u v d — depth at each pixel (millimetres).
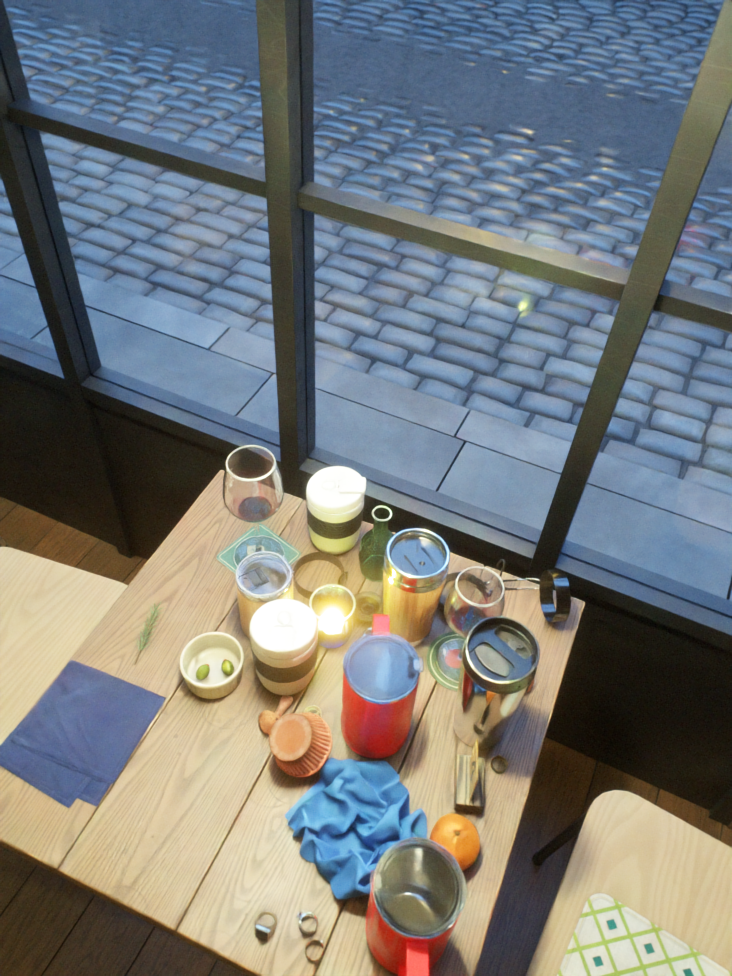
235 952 873
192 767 1003
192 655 1086
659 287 990
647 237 955
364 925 895
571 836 1495
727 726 1533
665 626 1421
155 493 1884
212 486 1312
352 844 948
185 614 1148
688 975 1147
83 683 1068
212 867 928
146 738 1026
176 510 1895
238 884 917
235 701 1063
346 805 950
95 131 1239
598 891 1215
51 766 996
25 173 1362
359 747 1000
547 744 1840
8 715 1362
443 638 1137
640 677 1549
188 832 952
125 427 1750
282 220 1170
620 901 1207
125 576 2100
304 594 1170
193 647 1079
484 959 1552
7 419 1950
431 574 994
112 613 1145
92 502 2050
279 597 1040
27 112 1272
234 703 1061
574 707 1718
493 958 1553
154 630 1129
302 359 1379
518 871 1658
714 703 1505
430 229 1095
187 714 1049
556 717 1775
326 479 1165
